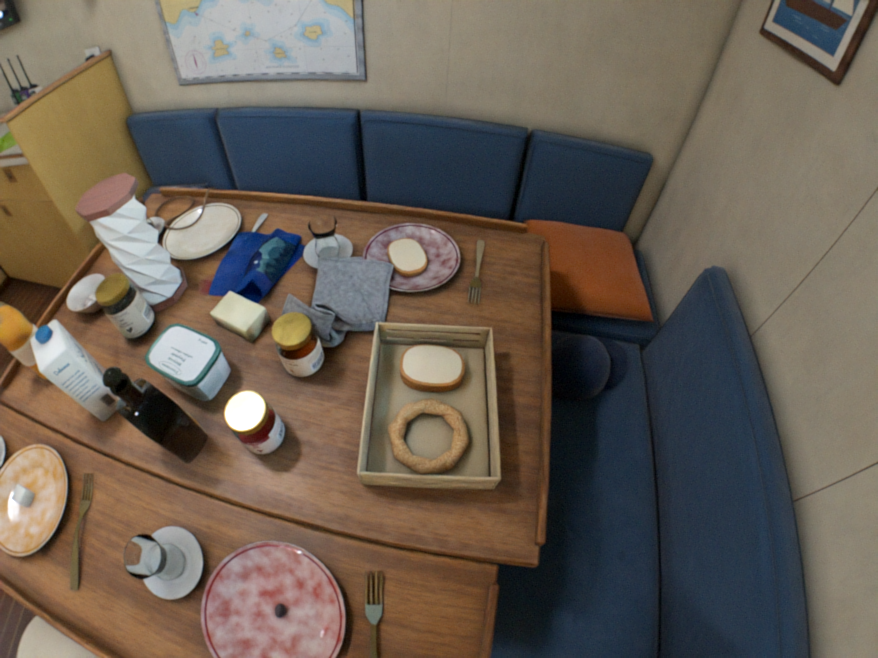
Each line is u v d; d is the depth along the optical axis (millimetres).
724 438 656
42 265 1514
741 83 770
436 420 642
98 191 591
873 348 405
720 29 798
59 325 521
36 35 1005
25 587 410
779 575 432
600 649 630
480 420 644
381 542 537
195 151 1347
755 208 738
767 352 663
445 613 476
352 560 516
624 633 646
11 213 1227
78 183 1134
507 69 1053
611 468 872
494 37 984
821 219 533
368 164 1313
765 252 698
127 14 980
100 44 1065
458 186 1323
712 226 921
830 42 449
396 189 1376
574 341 966
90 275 766
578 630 657
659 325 1146
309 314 670
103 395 583
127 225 619
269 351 722
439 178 1310
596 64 982
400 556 523
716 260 892
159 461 578
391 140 1223
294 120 1212
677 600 650
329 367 707
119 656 382
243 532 526
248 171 1398
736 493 581
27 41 1021
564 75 1031
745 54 738
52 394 629
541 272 868
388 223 949
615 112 1082
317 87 1186
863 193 432
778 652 366
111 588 444
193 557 488
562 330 1148
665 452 872
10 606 841
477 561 524
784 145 631
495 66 1053
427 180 1325
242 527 531
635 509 810
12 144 1023
